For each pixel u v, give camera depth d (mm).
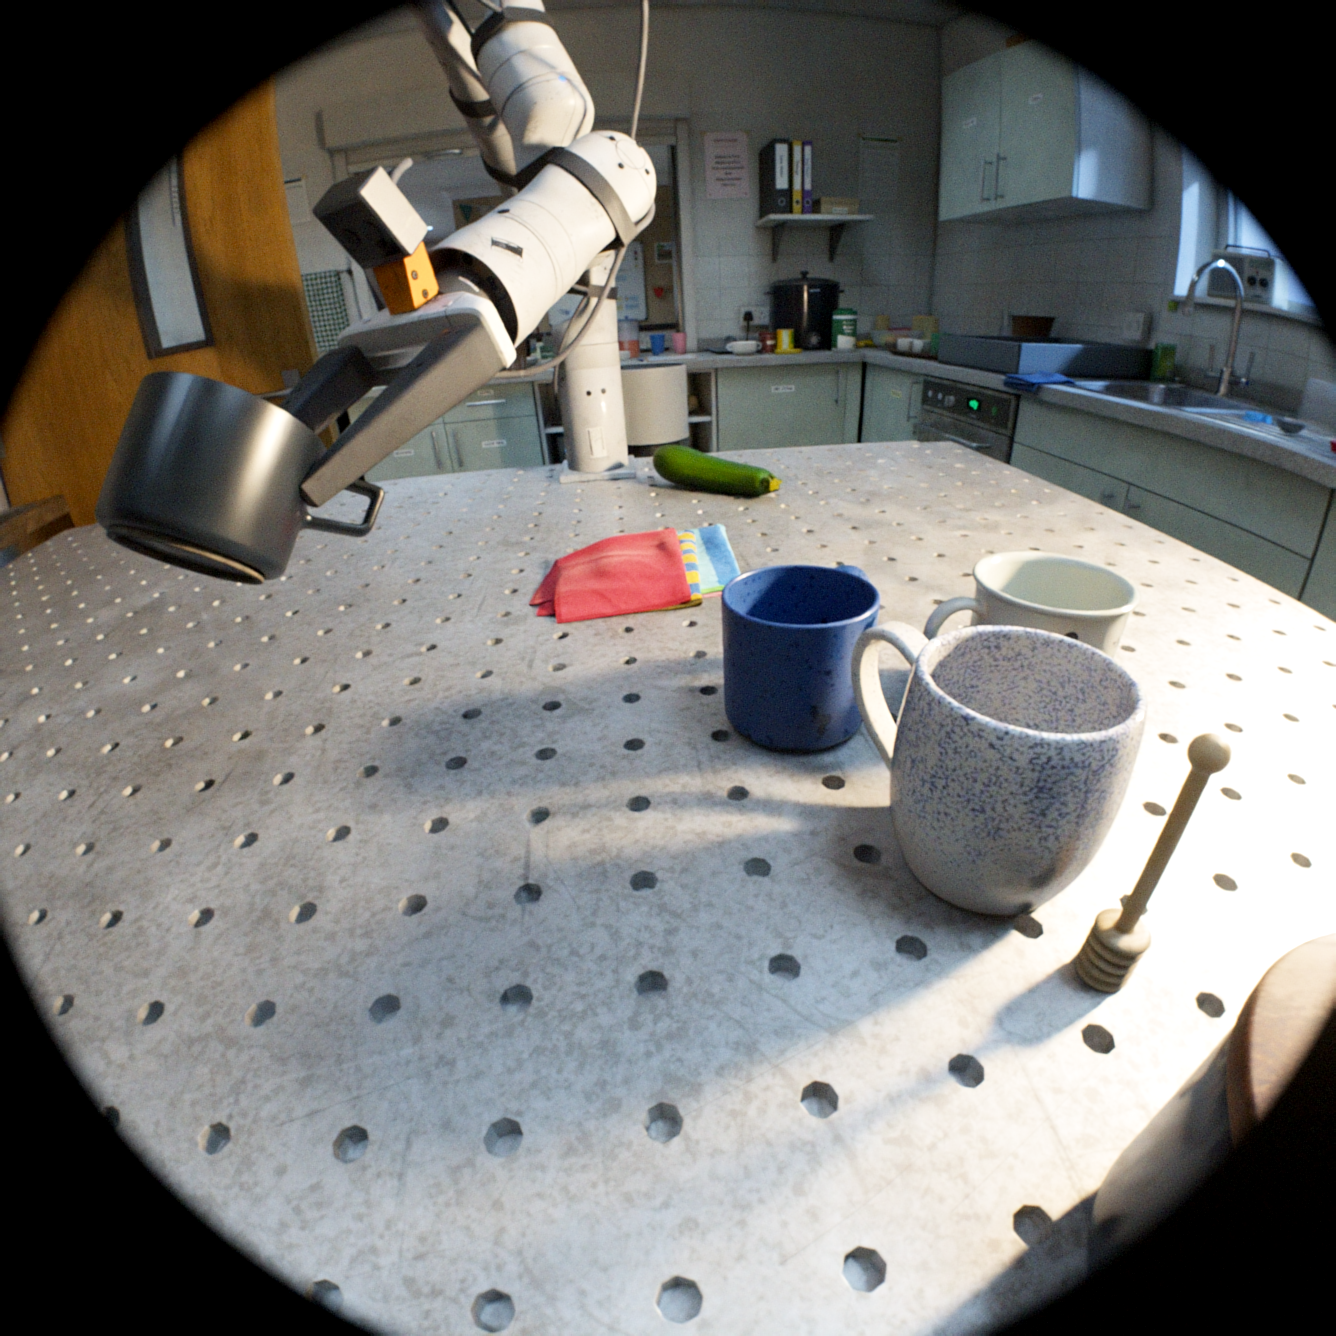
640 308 6837
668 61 2526
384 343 350
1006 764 200
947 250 2961
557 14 2356
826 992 224
